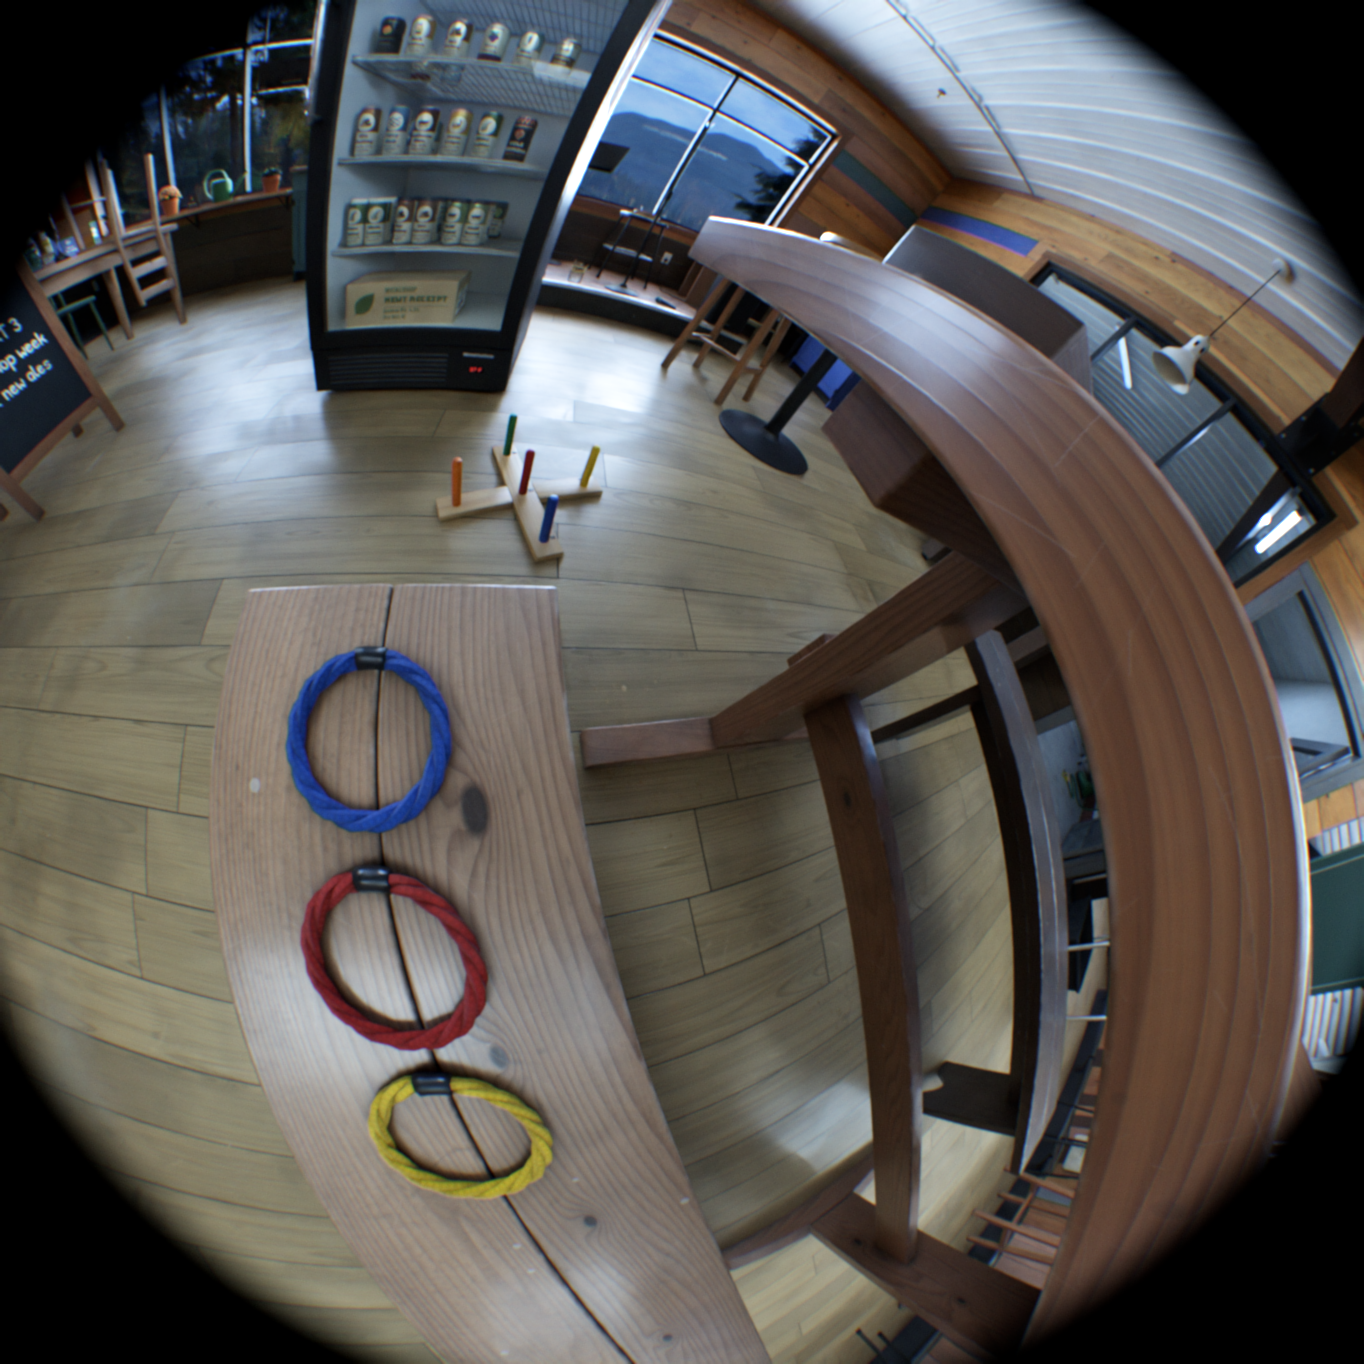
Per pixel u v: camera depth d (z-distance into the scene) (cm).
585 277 177.6
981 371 5.3
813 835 83.6
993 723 65.8
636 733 71.2
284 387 66.2
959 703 76.9
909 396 7.3
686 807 74.4
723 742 72.0
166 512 34.5
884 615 41.2
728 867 71.9
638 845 67.0
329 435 70.2
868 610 136.8
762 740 79.1
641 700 80.7
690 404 156.0
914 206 137.4
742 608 105.7
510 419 81.6
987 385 5.3
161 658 29.9
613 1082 15.3
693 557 106.4
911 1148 19.6
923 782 110.2
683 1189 10.1
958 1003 75.5
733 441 153.3
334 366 65.6
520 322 81.1
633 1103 14.6
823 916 74.6
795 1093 48.2
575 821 24.1
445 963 15.8
